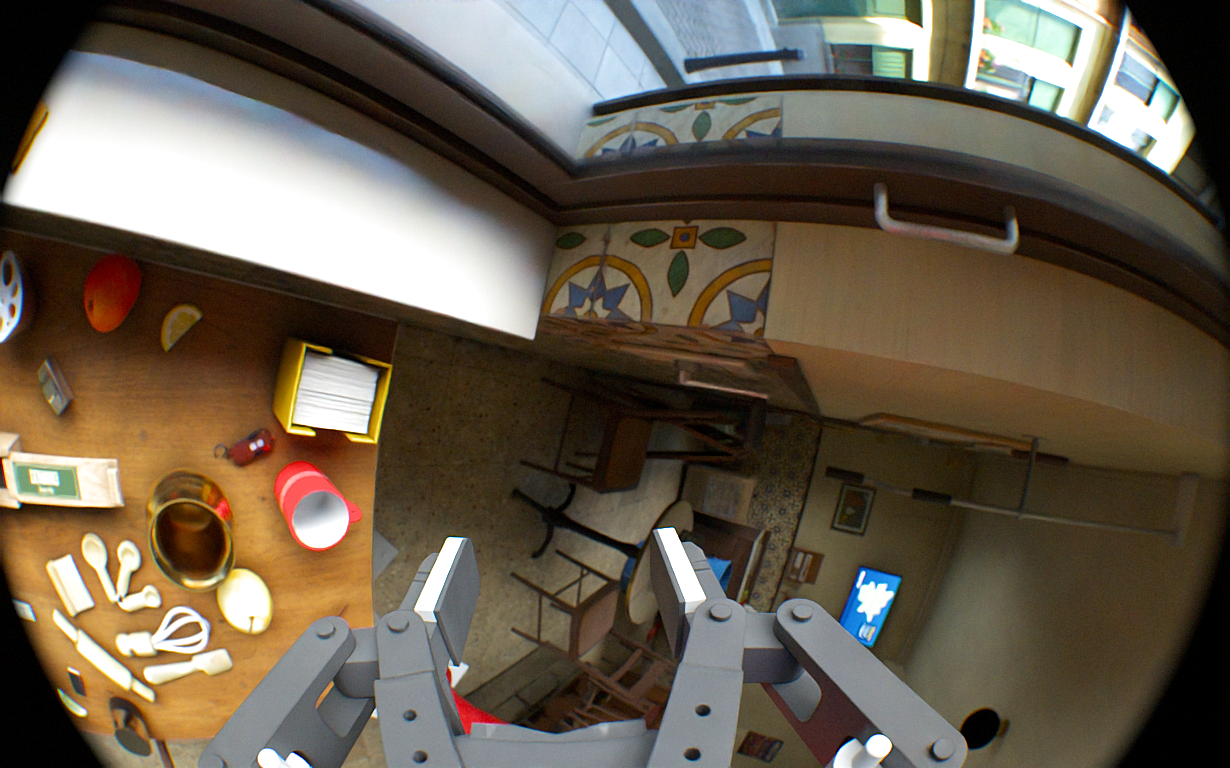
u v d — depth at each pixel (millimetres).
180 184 134
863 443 3411
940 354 263
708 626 74
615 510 2747
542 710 1708
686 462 3841
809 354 373
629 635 3502
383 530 1246
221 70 122
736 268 372
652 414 1564
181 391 254
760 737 3311
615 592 1921
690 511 1794
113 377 170
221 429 303
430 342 1338
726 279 376
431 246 348
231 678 261
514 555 1898
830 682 53
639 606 1487
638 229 437
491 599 1784
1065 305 186
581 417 2215
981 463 2532
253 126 170
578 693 2038
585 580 2558
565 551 2291
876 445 3337
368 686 63
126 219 100
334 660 57
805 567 3475
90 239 206
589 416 2280
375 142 268
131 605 147
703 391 2107
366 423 401
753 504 3929
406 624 70
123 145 74
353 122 244
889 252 293
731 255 376
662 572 103
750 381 849
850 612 3084
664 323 407
